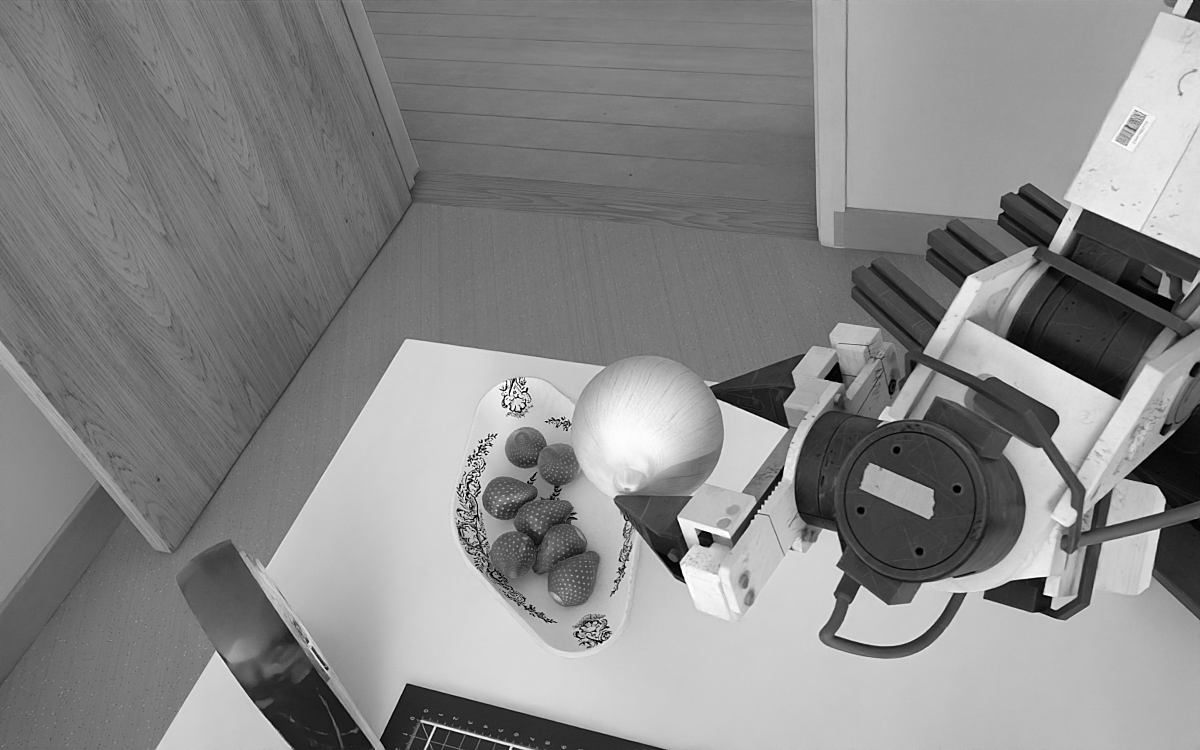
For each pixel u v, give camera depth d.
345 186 2.258
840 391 0.498
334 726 0.591
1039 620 0.633
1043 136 1.895
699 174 2.448
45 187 1.551
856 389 0.513
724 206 2.355
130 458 1.778
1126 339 0.402
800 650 0.642
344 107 2.218
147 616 1.830
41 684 1.768
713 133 2.548
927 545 0.369
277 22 1.986
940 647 0.631
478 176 2.568
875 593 0.382
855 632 0.645
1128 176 0.408
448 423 0.810
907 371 0.426
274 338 2.098
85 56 1.588
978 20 1.777
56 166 1.565
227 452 2.009
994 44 1.798
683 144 2.535
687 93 2.680
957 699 0.608
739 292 2.162
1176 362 0.377
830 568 0.677
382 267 2.384
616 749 0.614
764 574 0.467
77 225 1.614
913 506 0.374
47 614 1.848
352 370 2.172
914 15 1.805
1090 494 0.381
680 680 0.640
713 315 2.128
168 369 1.835
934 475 0.371
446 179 2.579
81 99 1.591
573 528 0.685
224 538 1.922
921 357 0.413
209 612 0.549
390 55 3.031
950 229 0.835
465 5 3.171
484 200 2.499
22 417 1.763
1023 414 0.373
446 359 0.858
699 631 0.661
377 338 2.226
